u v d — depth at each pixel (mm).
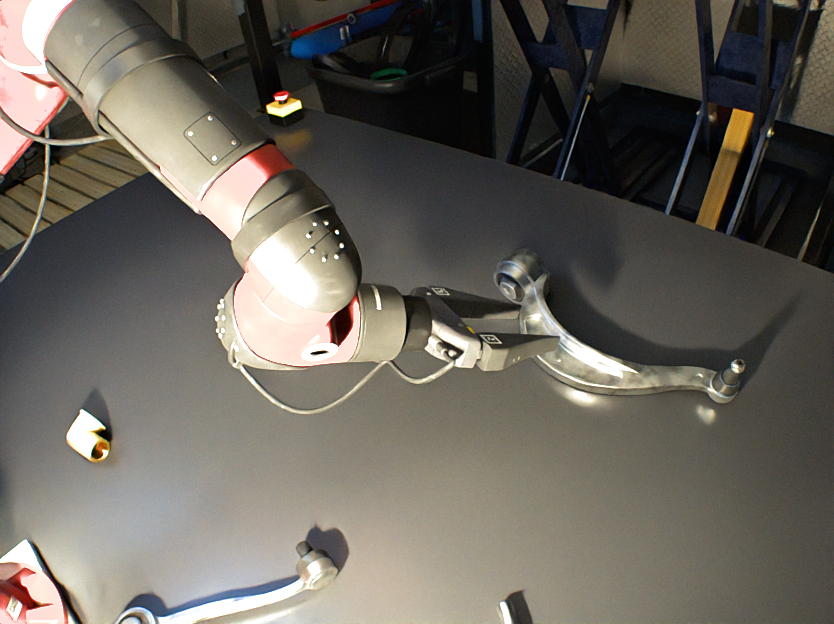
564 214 1062
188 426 770
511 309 745
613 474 652
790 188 2598
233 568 609
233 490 687
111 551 632
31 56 502
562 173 2041
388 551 611
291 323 465
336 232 439
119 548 635
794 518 576
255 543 631
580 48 1940
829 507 578
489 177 1190
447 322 613
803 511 581
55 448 758
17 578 570
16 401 835
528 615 543
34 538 649
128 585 598
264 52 3302
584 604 544
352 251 451
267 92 3440
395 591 576
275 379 822
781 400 697
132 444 753
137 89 391
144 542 639
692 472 640
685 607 526
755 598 520
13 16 392
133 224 1209
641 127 3116
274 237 413
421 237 1050
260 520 653
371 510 652
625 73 3078
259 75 3387
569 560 581
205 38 4368
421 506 649
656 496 624
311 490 679
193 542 636
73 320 976
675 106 3065
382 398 776
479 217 1081
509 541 606
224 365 853
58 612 551
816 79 2410
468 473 676
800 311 812
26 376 877
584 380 737
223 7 4367
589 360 754
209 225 1165
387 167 1267
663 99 3148
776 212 2484
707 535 579
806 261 1538
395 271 982
